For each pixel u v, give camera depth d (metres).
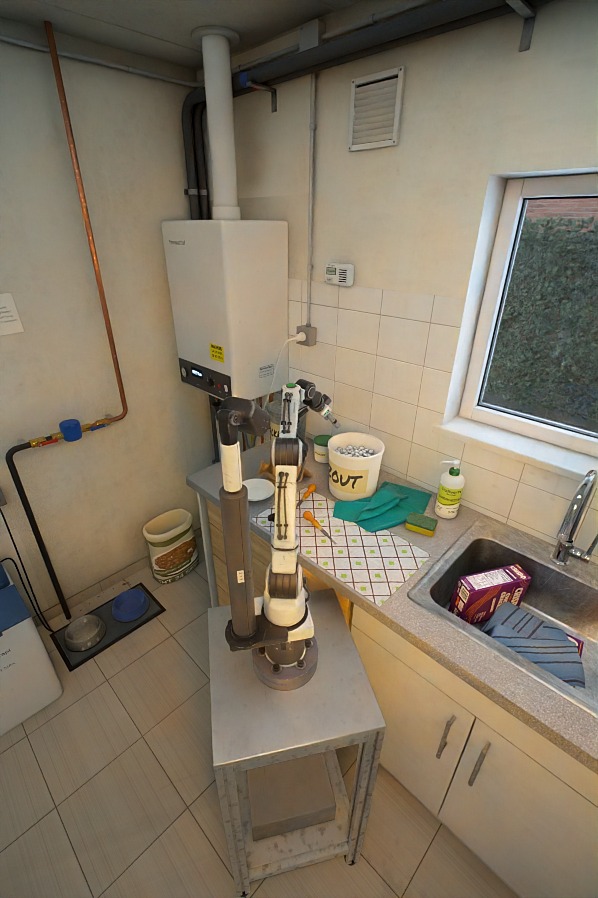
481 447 1.400
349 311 1.618
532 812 1.010
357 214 1.454
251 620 0.893
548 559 1.270
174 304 1.868
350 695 0.994
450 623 1.062
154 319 2.009
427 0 1.079
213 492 1.590
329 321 1.705
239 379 1.769
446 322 1.360
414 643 1.048
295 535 0.917
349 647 1.109
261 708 0.966
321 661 1.072
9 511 1.827
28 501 1.812
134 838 1.374
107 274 1.788
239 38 1.449
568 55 0.943
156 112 1.708
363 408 1.733
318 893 1.260
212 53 1.426
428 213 1.283
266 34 1.430
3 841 1.361
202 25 1.366
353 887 1.272
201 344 1.822
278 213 1.701
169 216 1.892
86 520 2.110
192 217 1.933
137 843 1.362
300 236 1.662
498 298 1.343
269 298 1.736
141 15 1.299
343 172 1.437
